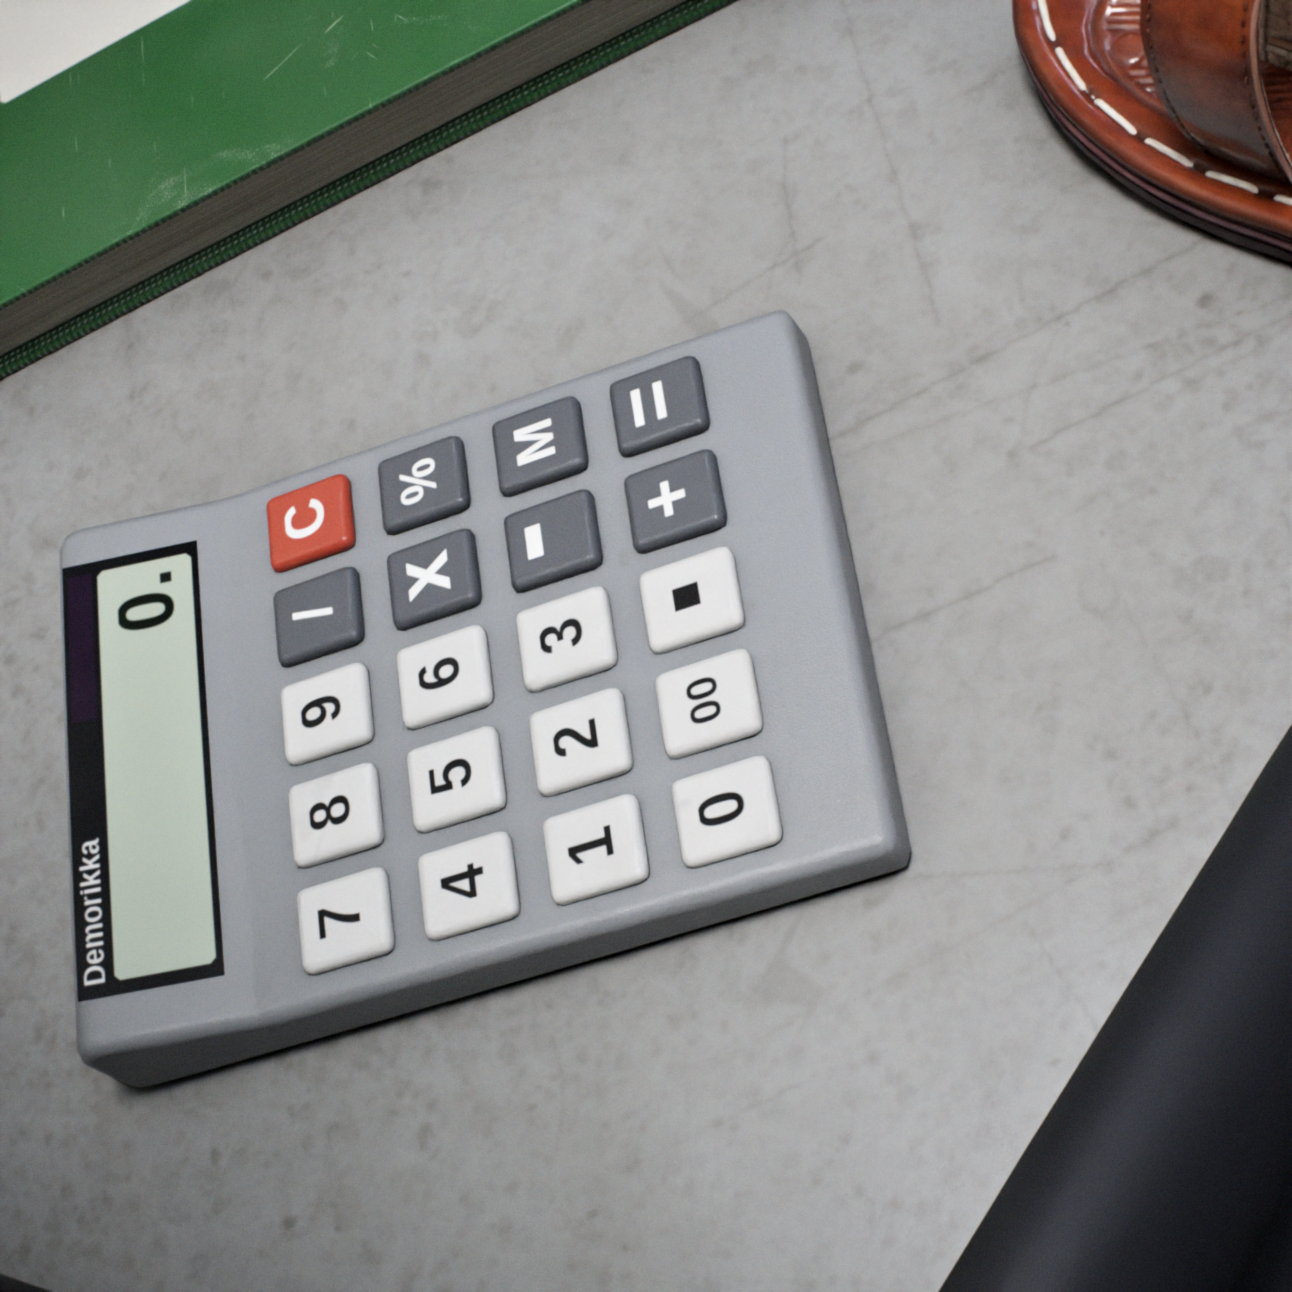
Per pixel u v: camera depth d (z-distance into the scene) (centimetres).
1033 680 42.0
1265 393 42.4
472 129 51.6
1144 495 42.5
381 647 45.7
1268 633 40.7
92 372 53.4
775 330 45.4
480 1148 42.7
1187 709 40.7
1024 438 43.9
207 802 45.5
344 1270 42.8
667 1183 41.1
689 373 45.4
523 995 43.5
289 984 43.6
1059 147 45.9
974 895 40.9
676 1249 40.6
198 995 43.9
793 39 49.4
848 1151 40.1
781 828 41.3
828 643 42.5
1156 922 39.6
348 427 50.0
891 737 42.6
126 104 53.3
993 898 40.8
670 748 42.5
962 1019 40.2
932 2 48.4
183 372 52.3
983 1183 39.0
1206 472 42.2
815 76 48.8
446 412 49.1
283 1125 44.4
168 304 53.3
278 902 44.3
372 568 46.5
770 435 44.5
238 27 52.8
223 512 48.3
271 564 47.2
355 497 47.3
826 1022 41.1
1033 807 41.1
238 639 47.0
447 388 49.4
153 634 47.3
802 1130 40.5
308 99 51.1
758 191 48.3
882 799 41.1
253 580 47.4
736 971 42.1
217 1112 45.0
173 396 52.2
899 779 42.3
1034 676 42.0
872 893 41.7
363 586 46.4
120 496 51.7
